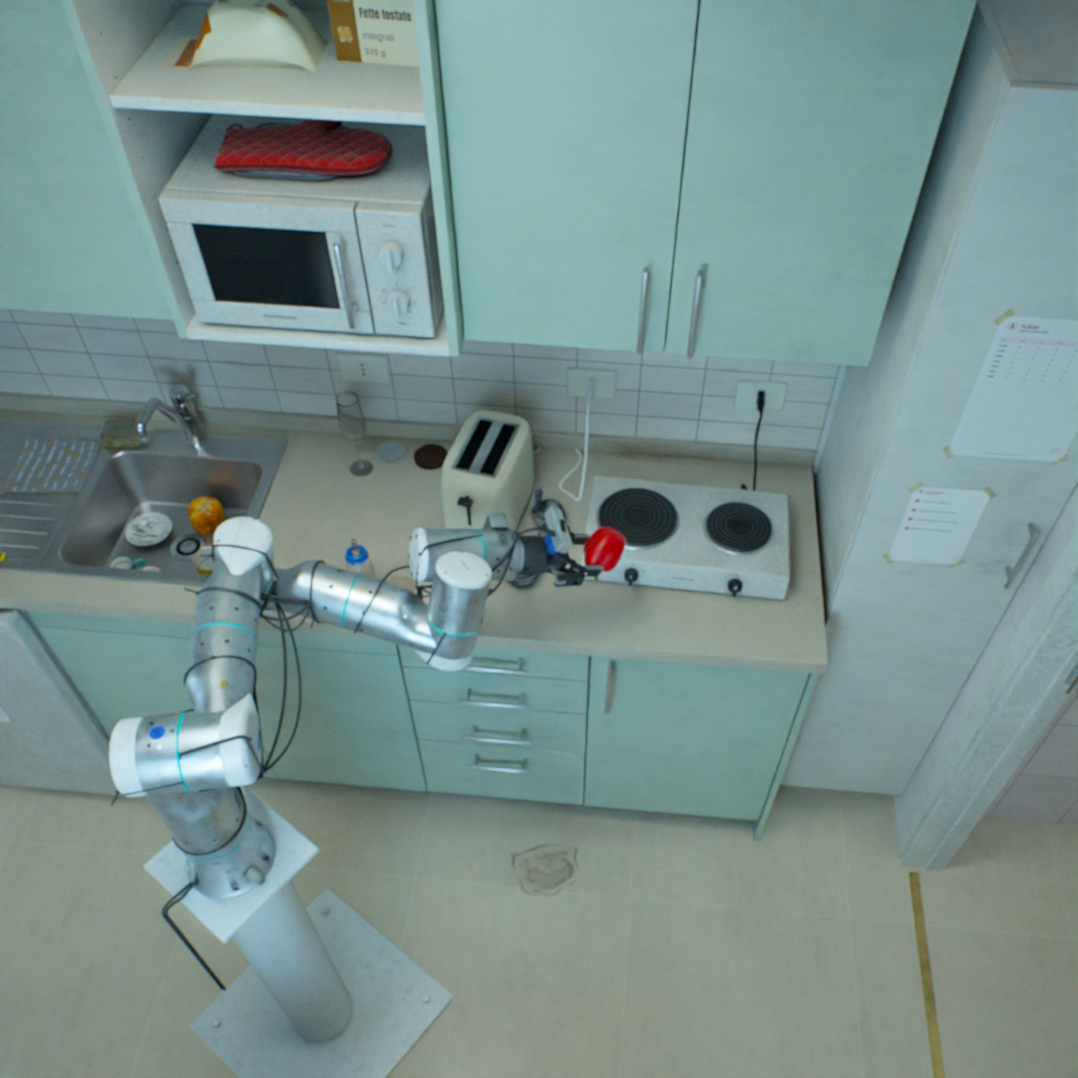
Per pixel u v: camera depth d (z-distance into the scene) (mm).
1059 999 2578
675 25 1439
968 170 1496
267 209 1681
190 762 1478
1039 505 1935
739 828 2866
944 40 1421
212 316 1863
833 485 2307
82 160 1687
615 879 2767
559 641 2143
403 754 2640
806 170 1586
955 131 1576
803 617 2190
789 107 1513
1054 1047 2505
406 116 1540
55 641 2371
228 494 2563
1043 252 1530
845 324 1798
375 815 2880
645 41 1459
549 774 2652
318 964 2193
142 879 2754
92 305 1918
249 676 1606
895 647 2320
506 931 2674
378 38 1602
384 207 1674
